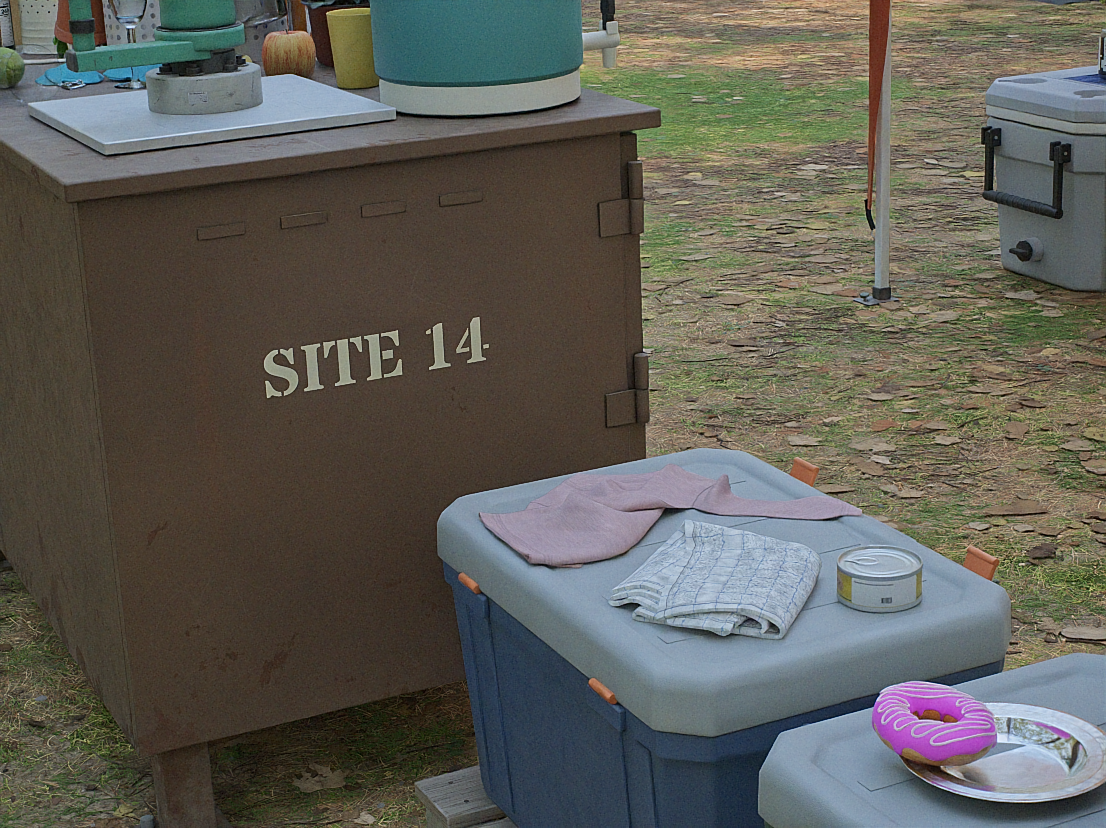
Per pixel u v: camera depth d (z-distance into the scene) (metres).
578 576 2.178
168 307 2.394
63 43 3.231
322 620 2.585
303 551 2.549
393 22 2.575
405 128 2.528
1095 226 4.903
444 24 2.537
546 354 2.627
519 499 2.408
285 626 2.565
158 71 2.626
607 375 2.675
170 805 2.575
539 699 2.219
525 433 2.644
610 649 2.003
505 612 2.235
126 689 2.527
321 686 2.608
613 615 2.077
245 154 2.407
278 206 2.421
